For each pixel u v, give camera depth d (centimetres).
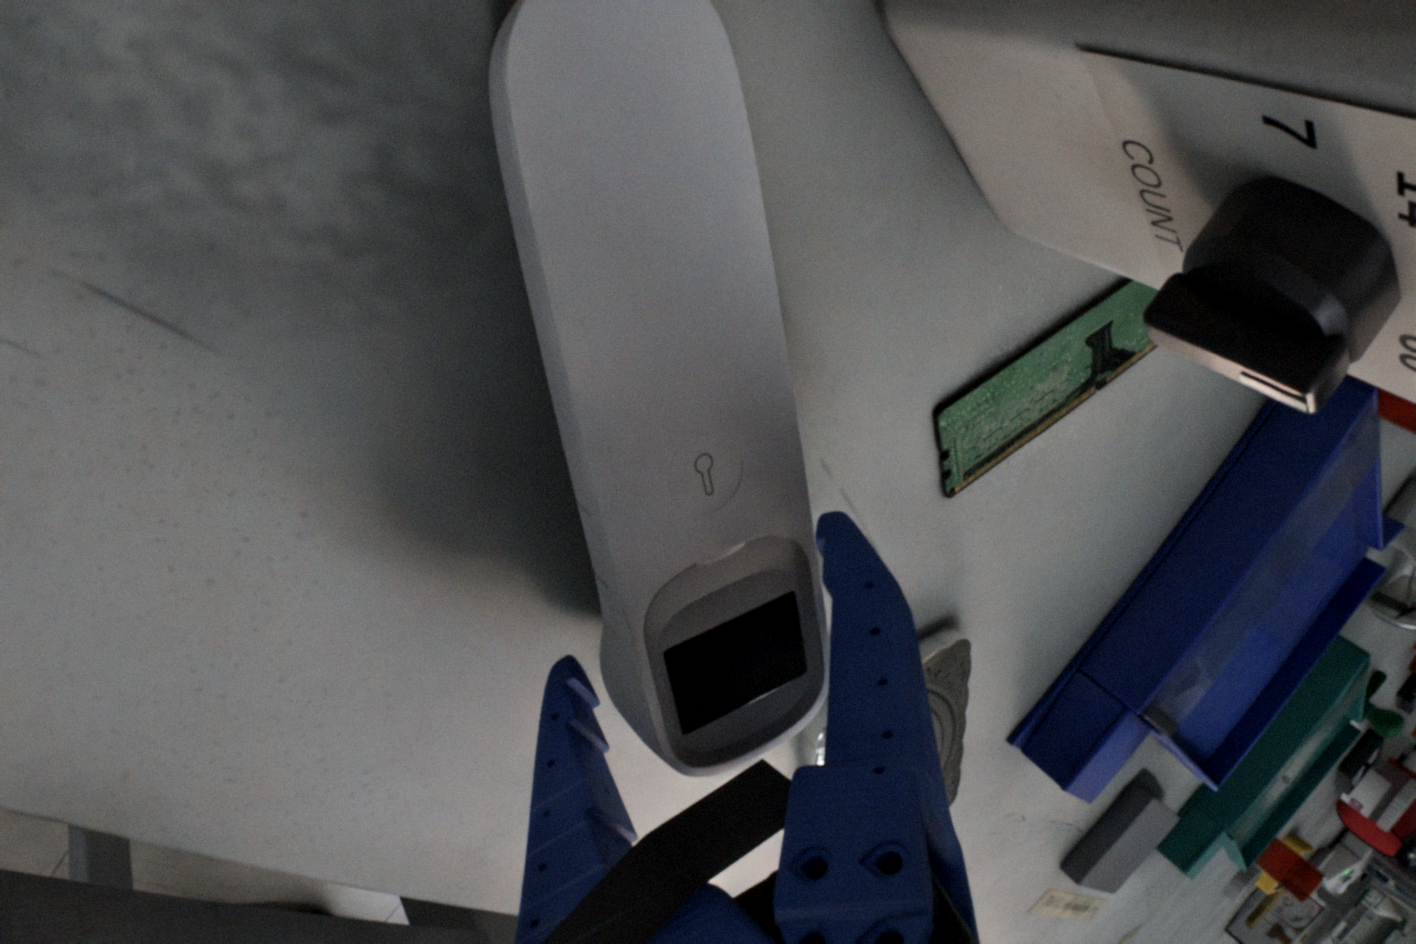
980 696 31.0
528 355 15.7
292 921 21.0
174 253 11.9
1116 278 23.7
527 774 20.8
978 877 40.5
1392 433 44.9
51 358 11.7
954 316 21.0
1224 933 109.2
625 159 12.2
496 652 18.6
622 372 13.1
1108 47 11.2
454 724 18.9
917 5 13.9
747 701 16.2
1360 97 8.6
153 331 12.3
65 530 12.8
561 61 11.4
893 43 16.5
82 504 12.8
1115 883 50.1
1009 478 25.4
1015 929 48.8
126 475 13.0
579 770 15.6
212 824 16.8
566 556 18.3
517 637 18.7
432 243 13.9
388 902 153.3
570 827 14.8
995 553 26.9
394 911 155.3
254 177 12.1
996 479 25.1
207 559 14.3
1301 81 9.1
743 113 12.9
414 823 19.7
